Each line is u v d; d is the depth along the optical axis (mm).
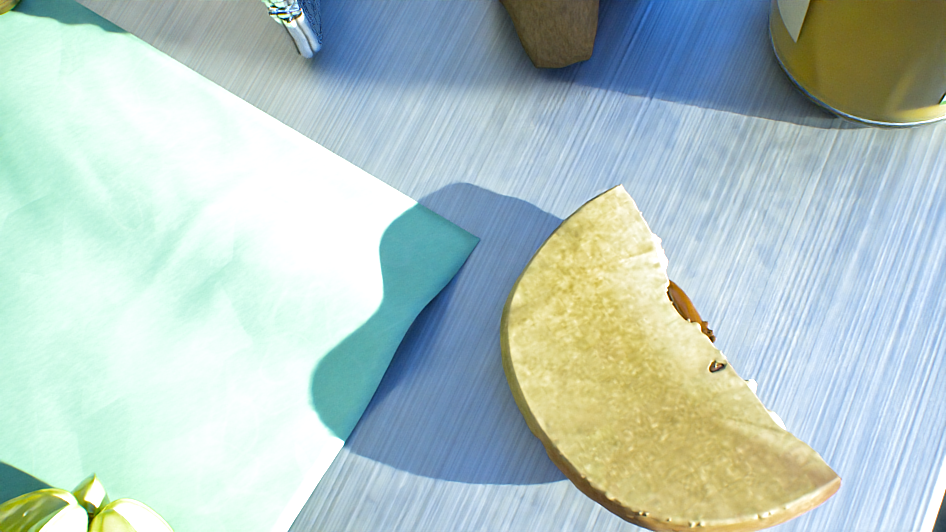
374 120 305
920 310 269
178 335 287
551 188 291
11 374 288
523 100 302
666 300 247
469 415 271
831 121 290
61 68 319
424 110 304
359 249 285
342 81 310
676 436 230
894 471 256
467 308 282
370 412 275
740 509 220
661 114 296
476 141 299
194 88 314
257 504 268
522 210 290
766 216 282
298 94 310
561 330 246
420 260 286
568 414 235
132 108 311
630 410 234
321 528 265
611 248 256
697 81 298
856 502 254
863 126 288
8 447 281
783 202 283
